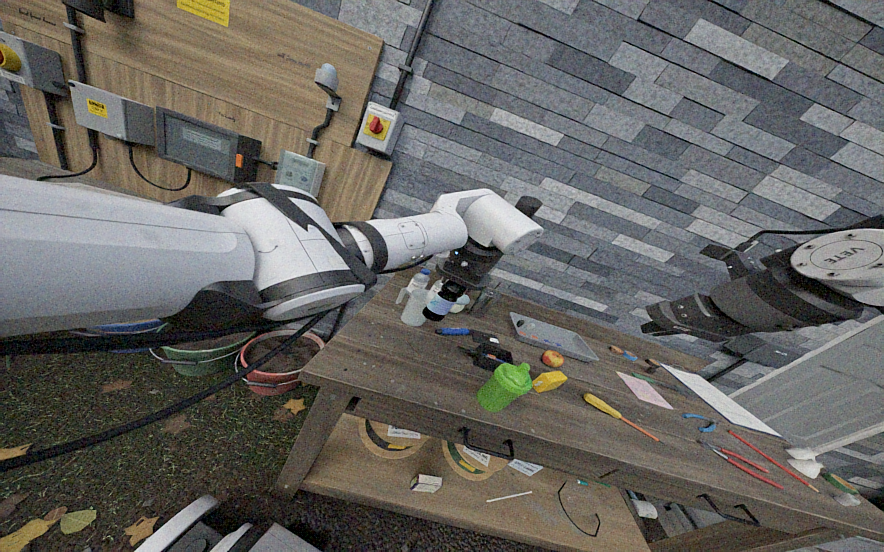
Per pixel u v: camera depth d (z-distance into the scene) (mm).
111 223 106
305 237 174
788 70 666
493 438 531
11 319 88
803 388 1228
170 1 682
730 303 297
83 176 927
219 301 139
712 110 723
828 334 1049
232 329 174
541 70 707
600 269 981
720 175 797
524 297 1080
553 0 637
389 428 838
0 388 796
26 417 757
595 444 491
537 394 579
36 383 840
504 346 737
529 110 755
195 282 129
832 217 830
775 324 274
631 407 660
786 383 1229
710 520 1026
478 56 704
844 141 730
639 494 1233
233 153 776
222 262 139
